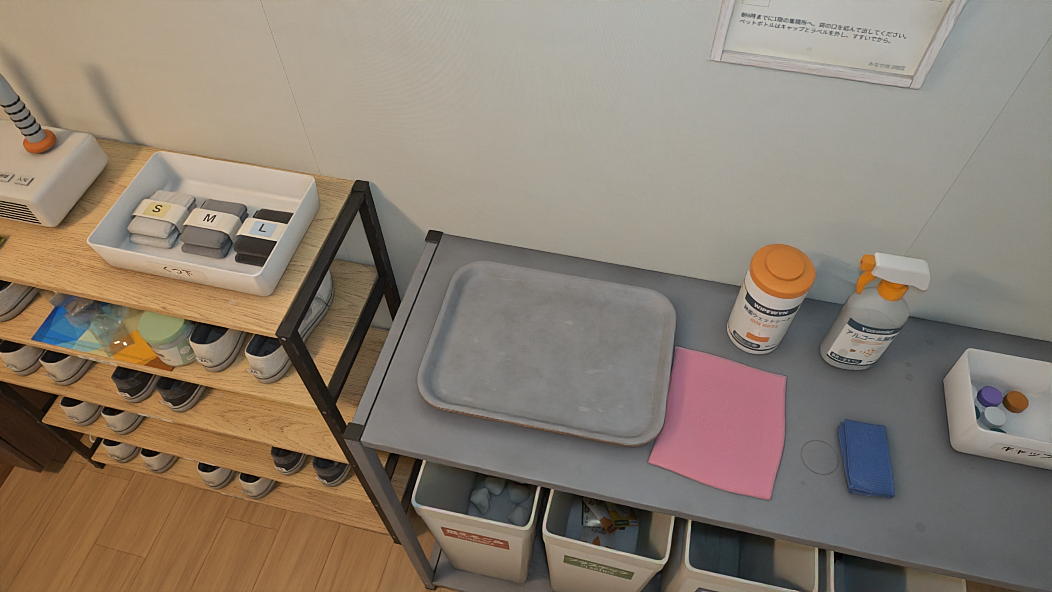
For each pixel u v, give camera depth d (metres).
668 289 1.136
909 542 0.896
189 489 1.873
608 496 0.938
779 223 1.013
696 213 1.036
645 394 1.015
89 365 1.477
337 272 1.330
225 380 1.196
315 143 1.107
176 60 1.031
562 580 1.515
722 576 1.188
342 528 1.810
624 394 1.015
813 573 1.196
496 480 1.770
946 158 0.858
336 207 1.113
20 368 1.445
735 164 0.945
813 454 0.968
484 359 1.051
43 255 1.062
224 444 1.625
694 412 1.006
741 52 0.797
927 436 0.981
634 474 0.954
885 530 0.906
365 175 1.142
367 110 1.023
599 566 1.324
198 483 1.810
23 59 1.106
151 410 1.421
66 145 1.096
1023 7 0.694
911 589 1.338
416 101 0.987
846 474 0.942
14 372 1.475
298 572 1.746
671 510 0.926
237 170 1.098
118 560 1.764
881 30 0.739
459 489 1.629
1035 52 0.727
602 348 1.061
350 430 0.995
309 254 1.057
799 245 1.039
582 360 1.049
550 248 1.182
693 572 1.199
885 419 0.998
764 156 0.922
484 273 1.141
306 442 1.377
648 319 1.092
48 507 1.846
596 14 0.814
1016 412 0.994
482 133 1.007
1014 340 1.072
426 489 1.348
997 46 0.732
